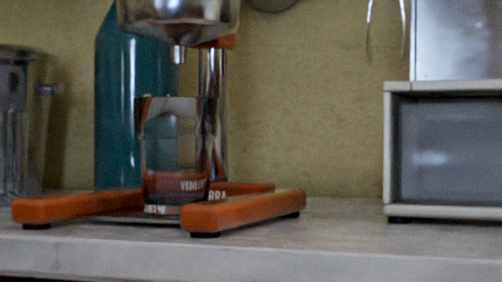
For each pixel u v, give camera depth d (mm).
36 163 1040
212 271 567
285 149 1045
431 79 712
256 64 1058
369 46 977
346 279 534
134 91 915
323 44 1027
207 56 785
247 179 1064
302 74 1037
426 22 713
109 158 921
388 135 707
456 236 621
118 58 916
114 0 948
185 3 681
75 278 610
